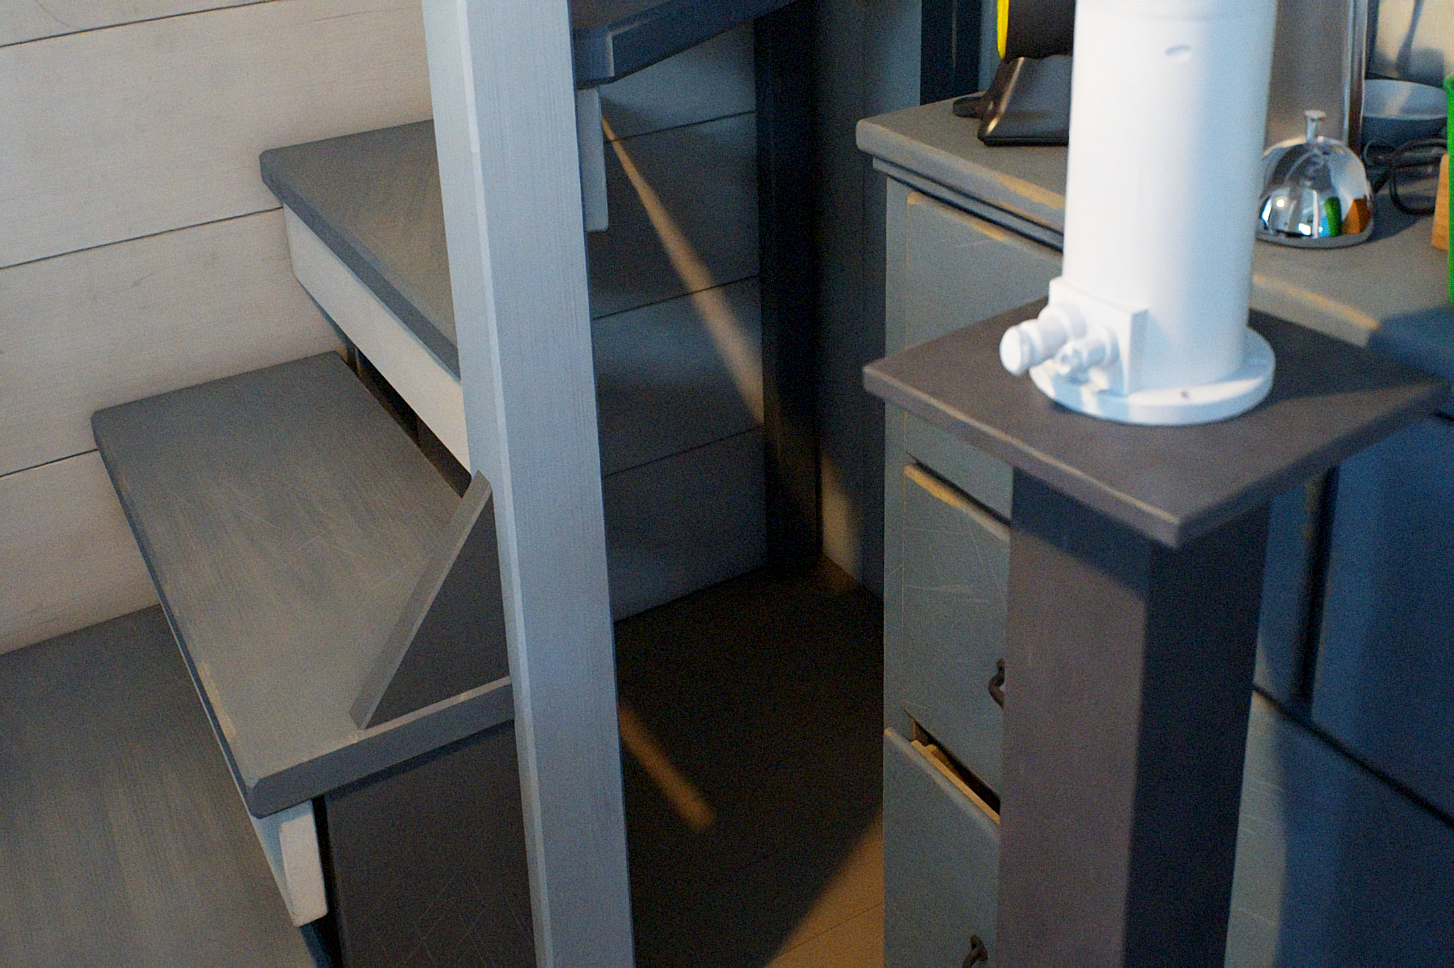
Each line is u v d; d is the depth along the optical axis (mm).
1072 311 756
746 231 2230
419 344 1462
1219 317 742
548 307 1180
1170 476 695
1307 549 968
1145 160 713
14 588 1826
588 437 1234
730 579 2415
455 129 1137
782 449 2319
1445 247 963
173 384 1858
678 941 1730
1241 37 694
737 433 2330
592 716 1318
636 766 2006
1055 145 1207
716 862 1840
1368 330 883
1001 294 1184
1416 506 887
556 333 1191
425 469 1644
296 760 1216
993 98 1248
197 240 1823
